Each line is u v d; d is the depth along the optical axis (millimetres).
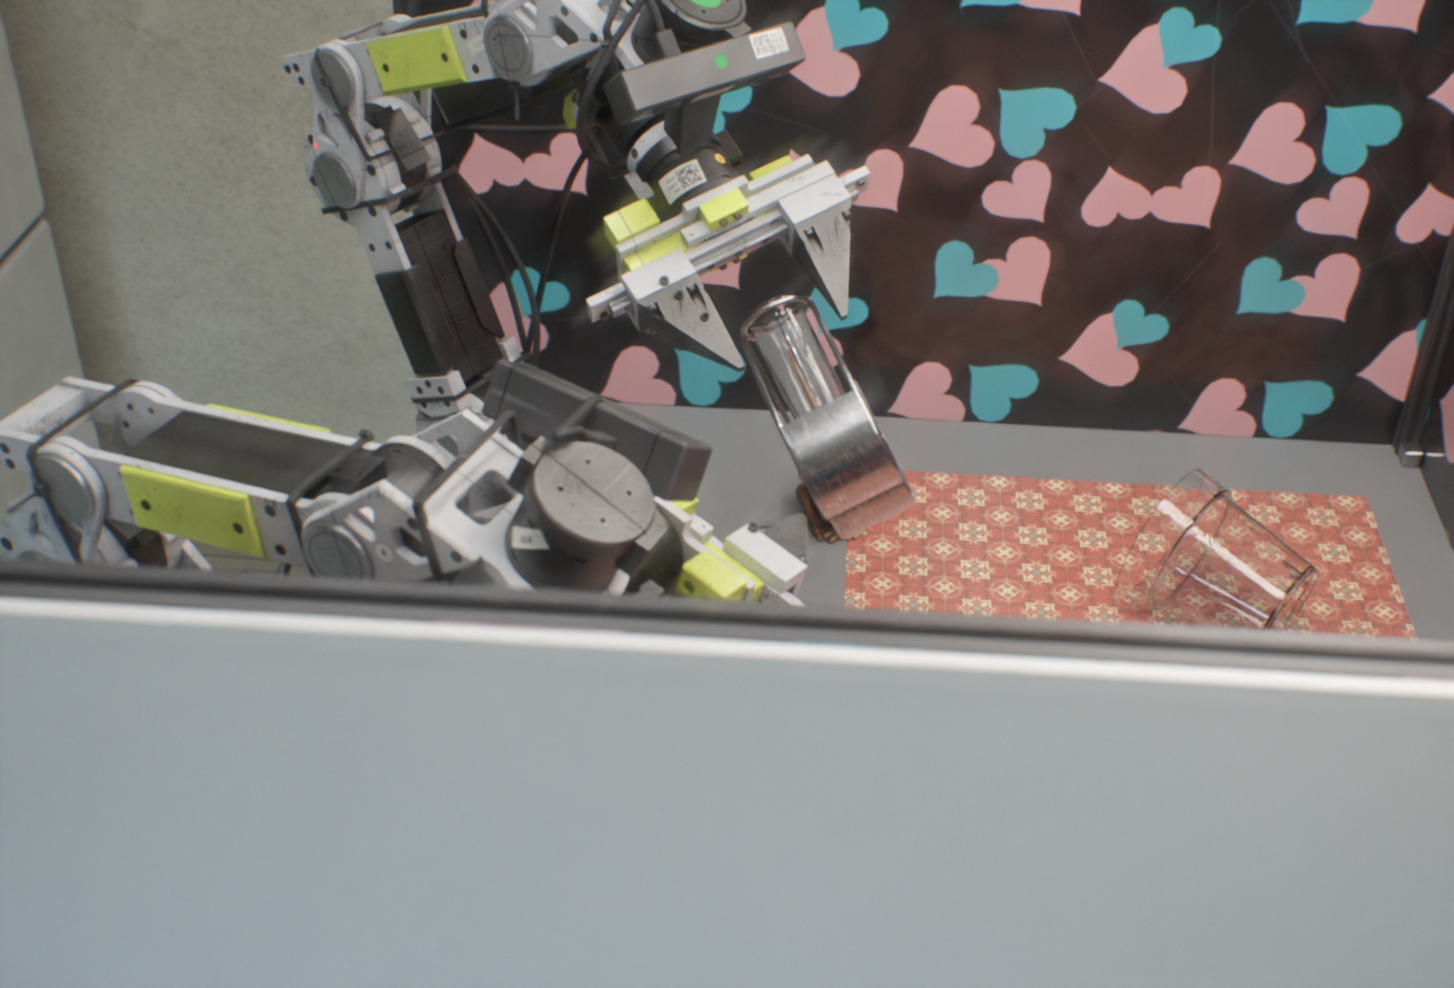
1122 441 1803
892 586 1602
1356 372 1768
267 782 580
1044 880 590
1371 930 596
